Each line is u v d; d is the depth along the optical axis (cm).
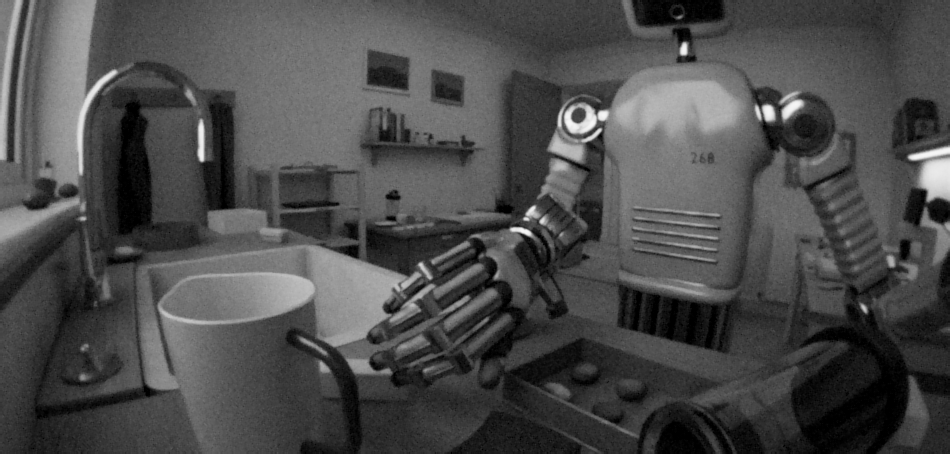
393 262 282.1
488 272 30.5
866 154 199.4
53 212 41.4
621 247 67.0
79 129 40.1
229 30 182.8
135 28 147.3
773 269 256.2
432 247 224.0
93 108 41.0
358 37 240.1
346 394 18.5
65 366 26.1
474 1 262.9
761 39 246.4
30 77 65.4
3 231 24.3
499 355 29.4
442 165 305.2
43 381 23.6
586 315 291.7
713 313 57.1
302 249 96.5
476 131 327.8
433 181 300.6
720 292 53.1
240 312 26.5
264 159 208.9
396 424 28.4
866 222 39.1
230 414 18.4
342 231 250.4
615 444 23.2
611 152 65.4
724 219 52.0
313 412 22.3
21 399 17.7
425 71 282.6
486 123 335.5
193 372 17.9
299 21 210.4
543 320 50.5
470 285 29.6
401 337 45.1
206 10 171.6
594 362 37.2
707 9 47.8
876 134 191.1
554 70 394.1
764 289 268.5
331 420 28.4
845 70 201.5
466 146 304.4
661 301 60.2
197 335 17.4
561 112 72.8
